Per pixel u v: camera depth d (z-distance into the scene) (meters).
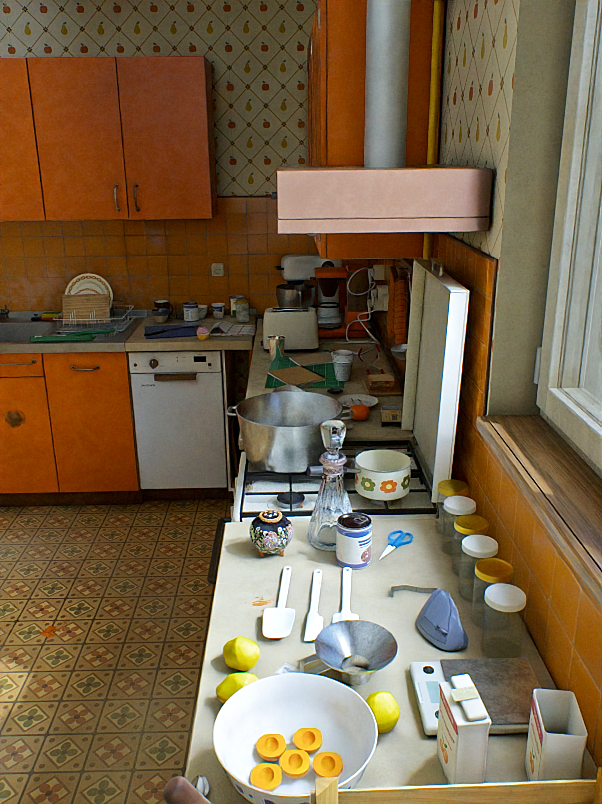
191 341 3.466
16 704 2.441
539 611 1.314
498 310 1.576
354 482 2.061
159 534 3.516
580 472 1.358
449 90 1.985
